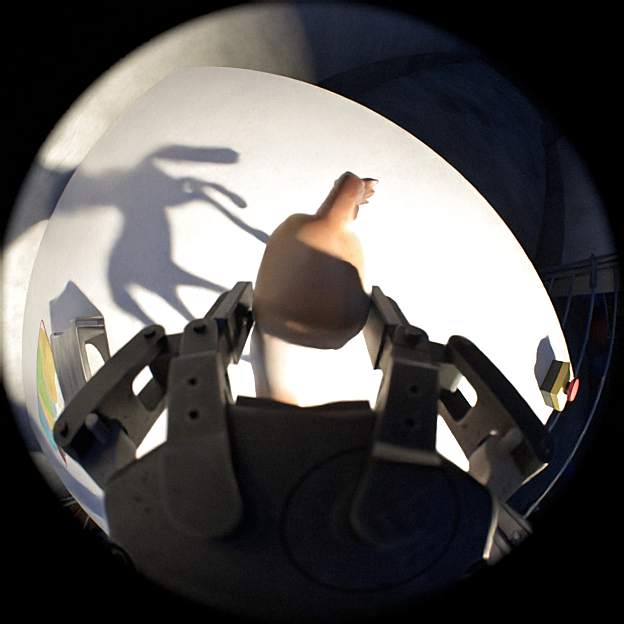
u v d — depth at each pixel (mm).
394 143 243
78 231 261
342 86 966
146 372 249
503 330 234
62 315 260
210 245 248
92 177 264
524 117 1087
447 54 858
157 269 250
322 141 246
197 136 253
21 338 288
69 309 258
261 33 309
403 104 1150
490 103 1116
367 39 535
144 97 268
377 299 93
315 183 245
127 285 252
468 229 238
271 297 85
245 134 250
